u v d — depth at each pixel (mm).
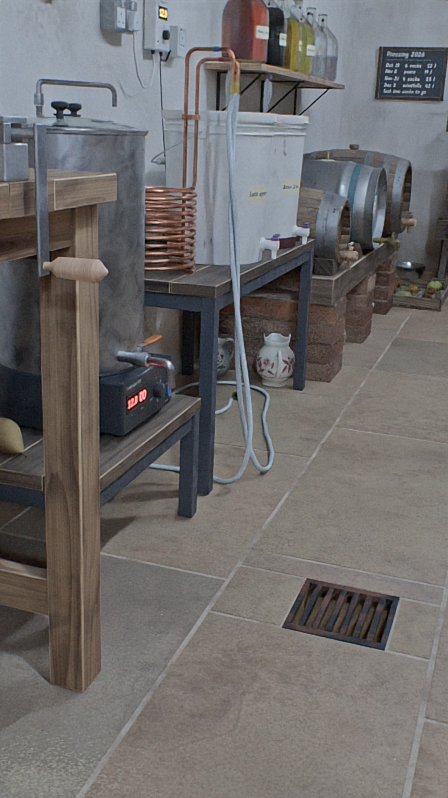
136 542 1956
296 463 2449
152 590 1759
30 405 1717
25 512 2084
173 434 1903
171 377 1697
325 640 1612
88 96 2338
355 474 2388
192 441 2022
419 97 5524
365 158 4099
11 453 1628
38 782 1242
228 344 3320
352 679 1501
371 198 3529
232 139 2098
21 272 1643
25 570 1443
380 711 1422
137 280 1736
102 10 2329
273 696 1448
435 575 1864
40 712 1387
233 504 2170
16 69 2002
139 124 2662
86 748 1312
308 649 1582
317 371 3227
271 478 2339
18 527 2005
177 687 1461
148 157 2757
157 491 2228
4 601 1460
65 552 1366
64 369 1272
